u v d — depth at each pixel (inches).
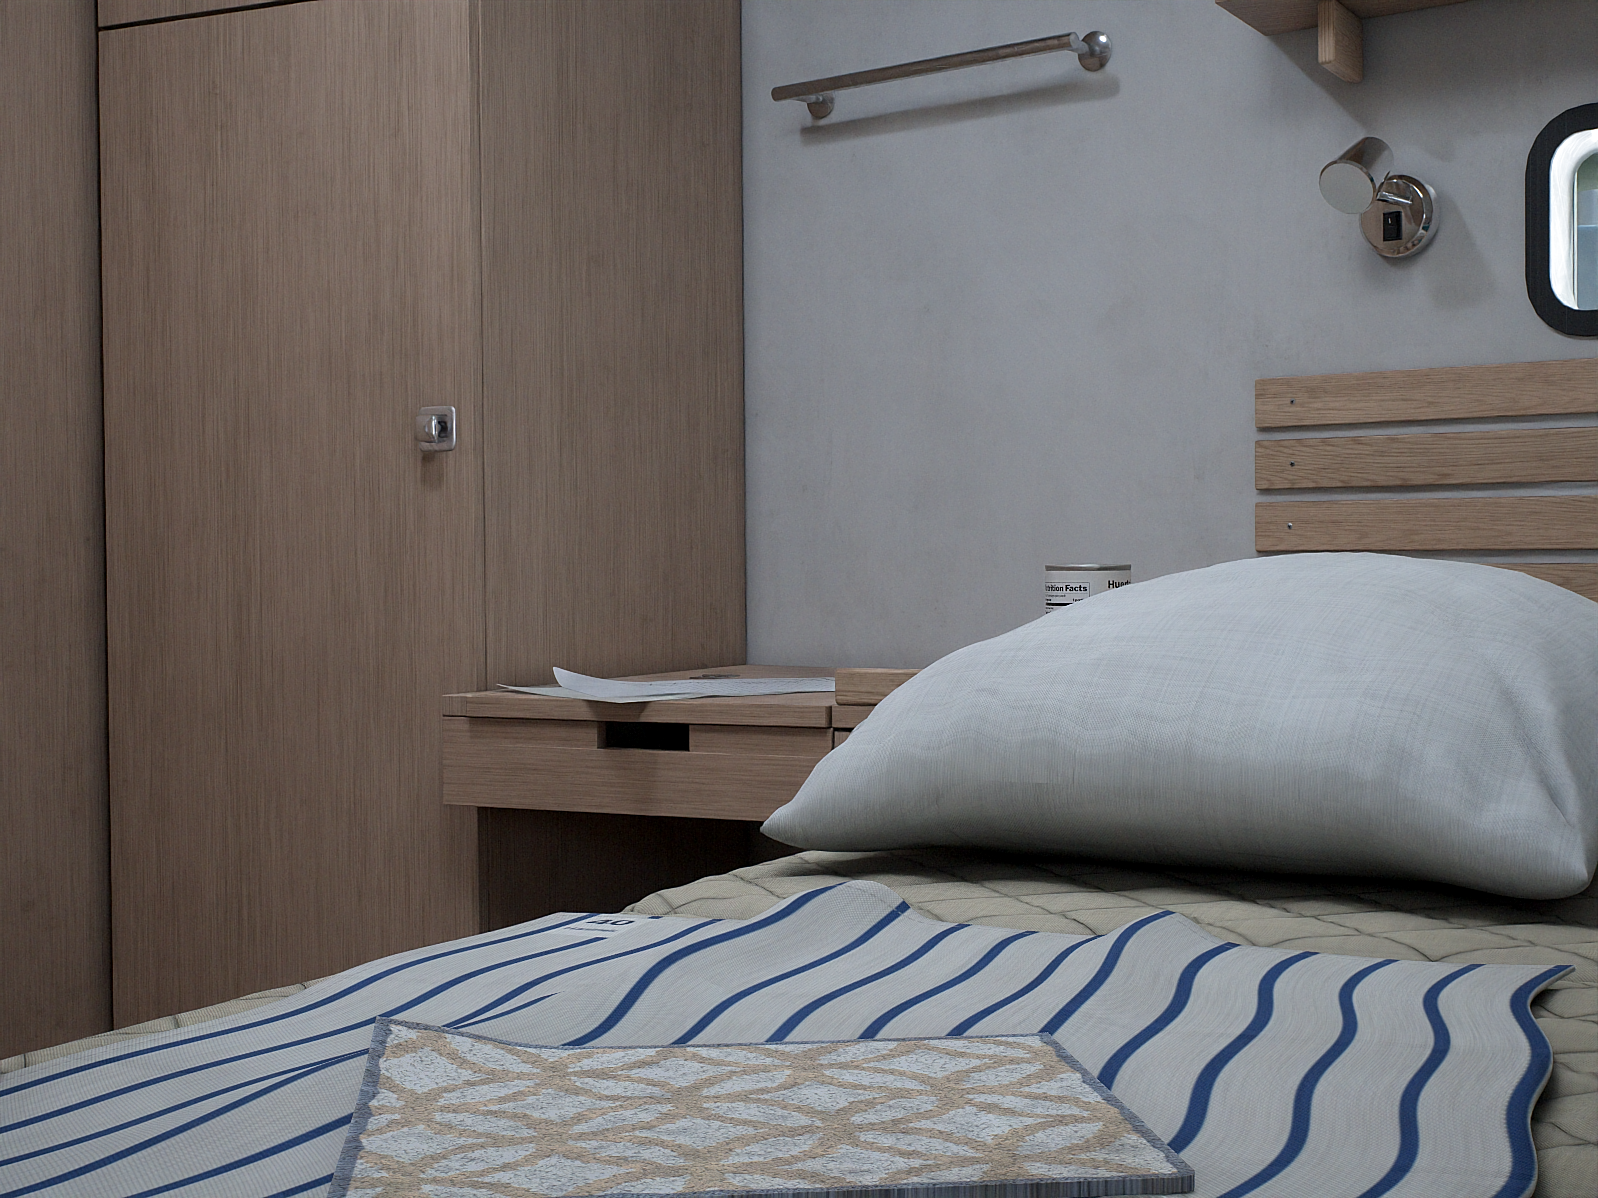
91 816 92.26
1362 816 41.21
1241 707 43.24
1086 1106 25.31
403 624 85.55
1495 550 78.78
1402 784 40.88
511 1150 23.66
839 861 48.18
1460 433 79.22
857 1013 31.25
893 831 45.86
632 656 93.44
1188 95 86.39
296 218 87.35
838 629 98.38
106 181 91.58
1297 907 41.73
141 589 91.26
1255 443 84.51
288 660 88.02
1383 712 41.96
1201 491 86.40
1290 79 83.55
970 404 93.46
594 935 37.65
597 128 91.03
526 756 80.39
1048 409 90.92
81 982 91.81
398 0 84.98
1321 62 78.33
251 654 88.83
